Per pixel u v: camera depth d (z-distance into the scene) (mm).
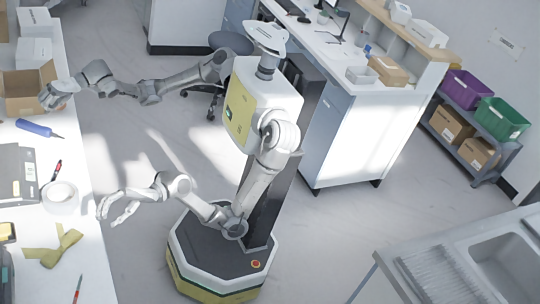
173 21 3701
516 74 3460
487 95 3570
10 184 1238
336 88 2526
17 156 1326
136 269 2189
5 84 1614
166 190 1272
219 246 2121
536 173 3389
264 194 1887
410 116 2773
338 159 2764
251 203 1524
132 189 1204
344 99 2472
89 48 3664
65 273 1128
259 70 1504
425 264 1445
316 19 3048
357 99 2426
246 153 1607
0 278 951
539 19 3213
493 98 3539
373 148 2850
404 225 3001
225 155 3060
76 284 1114
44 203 1242
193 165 2894
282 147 1406
